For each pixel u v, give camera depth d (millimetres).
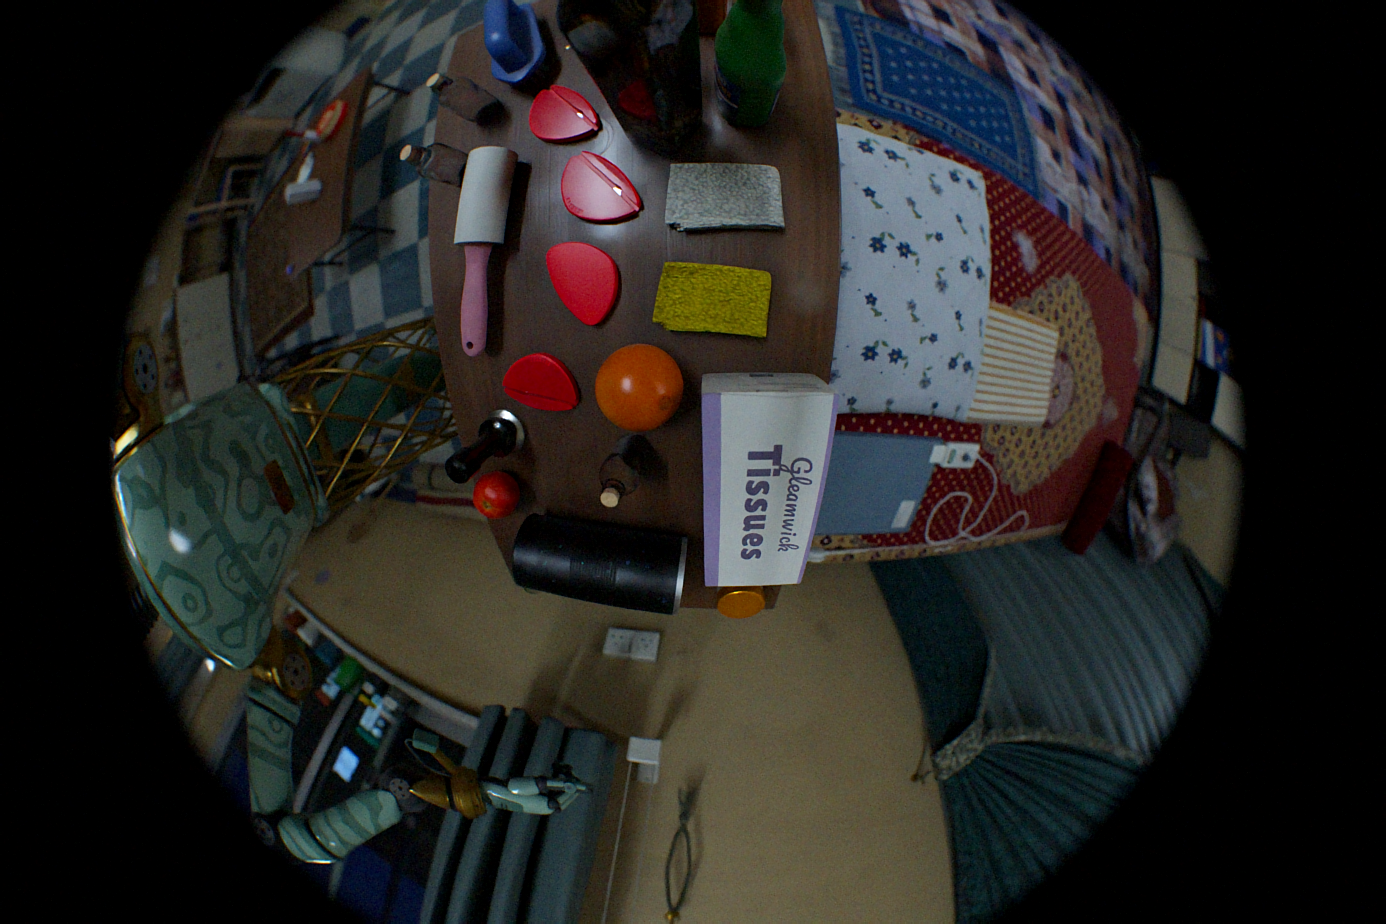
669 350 306
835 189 213
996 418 571
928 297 407
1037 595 611
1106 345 381
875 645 741
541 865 186
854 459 685
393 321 1015
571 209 235
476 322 270
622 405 256
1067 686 284
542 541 344
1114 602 365
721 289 262
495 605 893
